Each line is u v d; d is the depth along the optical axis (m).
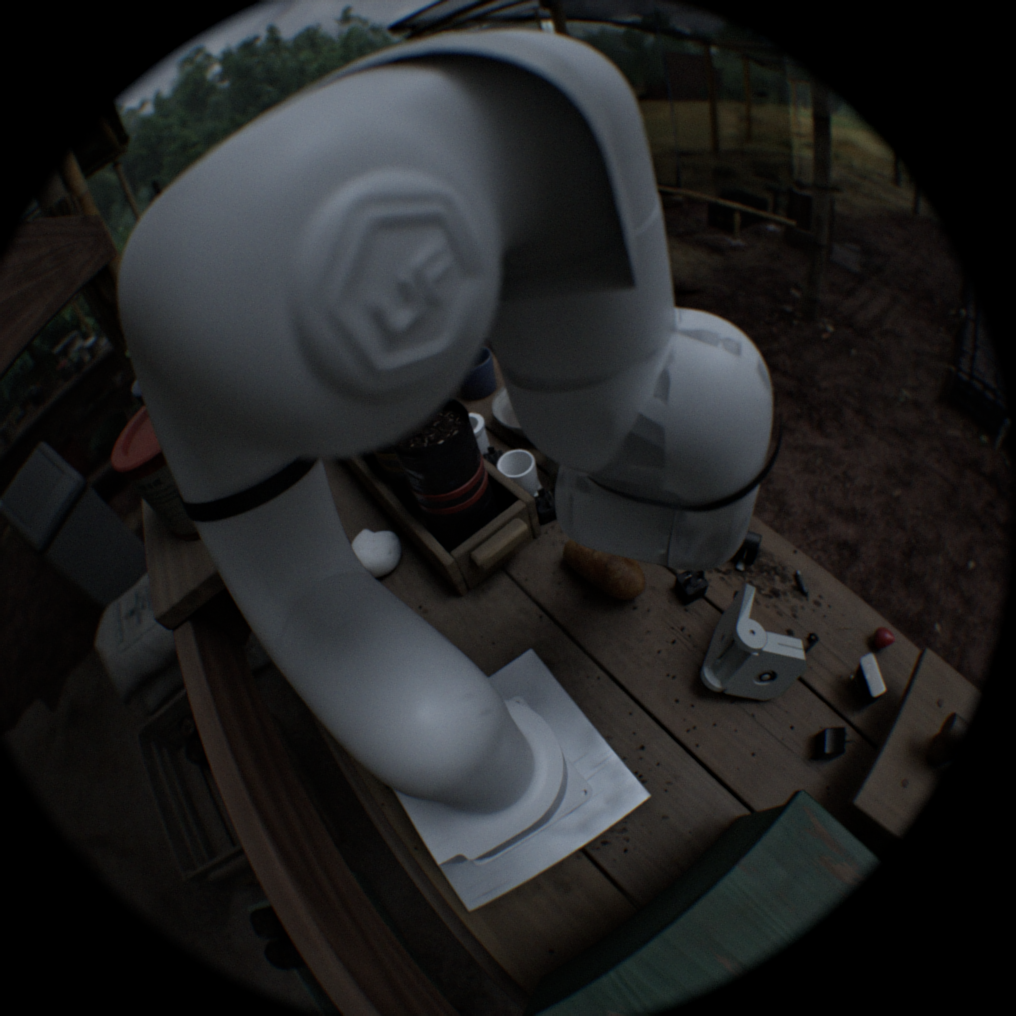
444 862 0.301
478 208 0.083
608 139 0.089
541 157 0.090
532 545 0.581
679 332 0.168
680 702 0.418
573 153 0.095
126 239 4.615
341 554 0.263
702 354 0.162
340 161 0.059
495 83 0.073
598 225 0.116
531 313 0.145
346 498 0.710
